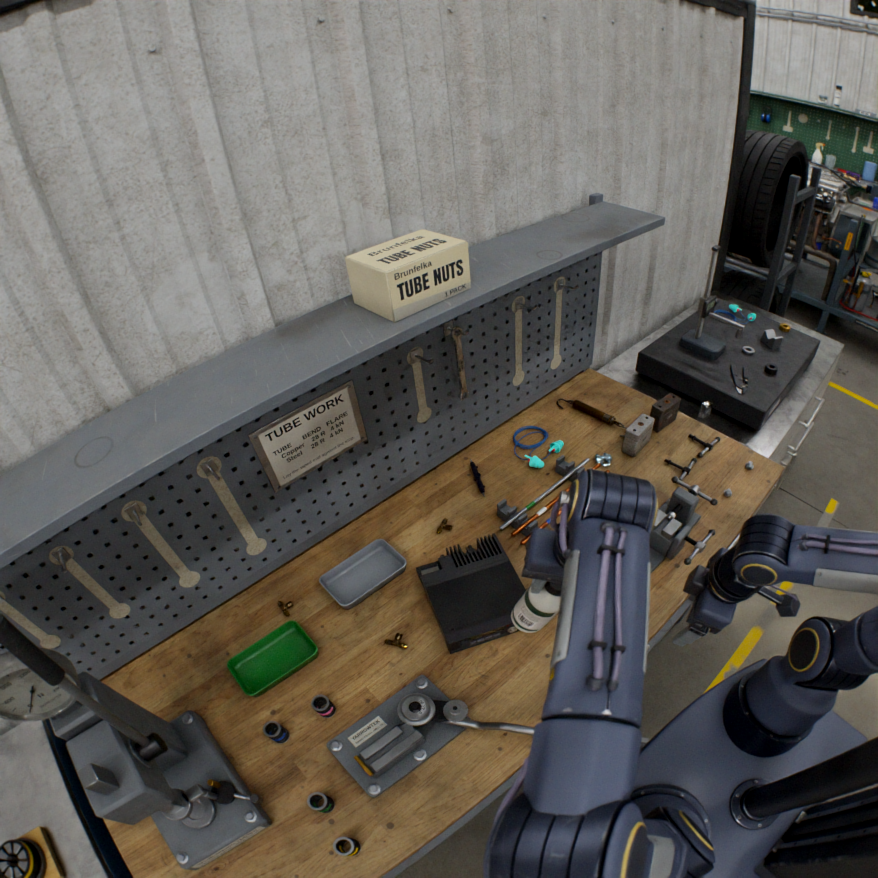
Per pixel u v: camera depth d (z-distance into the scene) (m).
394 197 0.893
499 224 1.101
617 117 1.147
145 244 0.655
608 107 1.113
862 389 2.738
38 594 0.723
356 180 0.824
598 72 1.024
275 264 0.816
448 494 1.255
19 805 0.679
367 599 1.053
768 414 1.378
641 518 0.435
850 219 2.787
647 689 1.640
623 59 1.029
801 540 0.487
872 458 2.305
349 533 1.189
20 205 0.491
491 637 0.953
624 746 0.294
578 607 0.380
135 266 0.660
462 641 0.927
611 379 1.540
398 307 0.777
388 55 0.715
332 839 0.687
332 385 0.955
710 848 0.423
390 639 0.980
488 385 1.274
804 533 0.490
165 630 0.966
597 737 0.296
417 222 0.950
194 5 0.492
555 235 1.027
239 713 0.870
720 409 1.456
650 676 1.675
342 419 1.011
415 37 0.723
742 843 0.546
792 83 3.898
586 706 0.316
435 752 0.796
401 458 1.197
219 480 0.888
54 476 0.594
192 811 0.672
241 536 0.989
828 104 3.750
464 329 1.113
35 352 0.611
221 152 0.635
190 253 0.705
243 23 0.546
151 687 0.909
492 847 0.259
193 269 0.720
